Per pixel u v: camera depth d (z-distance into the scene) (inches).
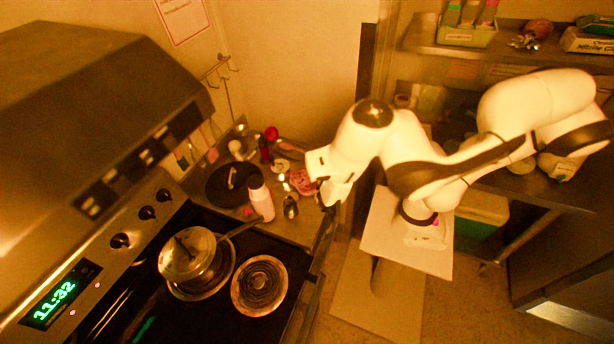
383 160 19.03
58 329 27.22
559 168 41.20
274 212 40.31
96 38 18.52
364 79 38.21
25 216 12.01
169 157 39.67
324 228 52.43
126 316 32.77
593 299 42.85
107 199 14.90
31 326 25.18
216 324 31.52
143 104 16.70
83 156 14.01
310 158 21.19
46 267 12.96
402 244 39.60
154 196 34.89
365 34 33.62
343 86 40.58
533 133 23.39
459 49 41.11
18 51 17.78
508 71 50.46
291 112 49.29
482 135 19.15
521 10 43.48
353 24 33.40
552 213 44.08
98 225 29.81
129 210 32.20
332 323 61.34
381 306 62.67
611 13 39.60
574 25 42.04
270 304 32.94
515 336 57.42
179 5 34.52
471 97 55.90
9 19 21.14
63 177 13.25
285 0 34.73
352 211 65.45
